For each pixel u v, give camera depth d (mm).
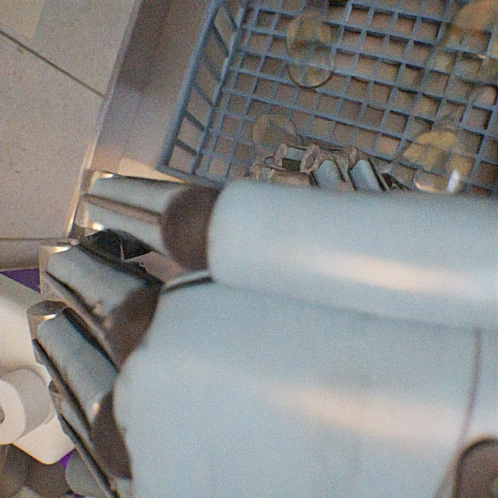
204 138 458
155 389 51
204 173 463
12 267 398
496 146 392
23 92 337
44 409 252
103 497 104
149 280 69
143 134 494
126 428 57
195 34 475
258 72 445
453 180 403
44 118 370
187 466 52
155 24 467
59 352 90
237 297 52
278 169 153
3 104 323
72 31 364
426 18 400
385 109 411
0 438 239
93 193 85
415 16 403
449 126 398
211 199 55
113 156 484
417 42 404
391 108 409
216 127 459
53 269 93
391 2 417
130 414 55
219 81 446
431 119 399
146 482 57
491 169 394
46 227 427
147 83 492
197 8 474
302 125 443
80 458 106
